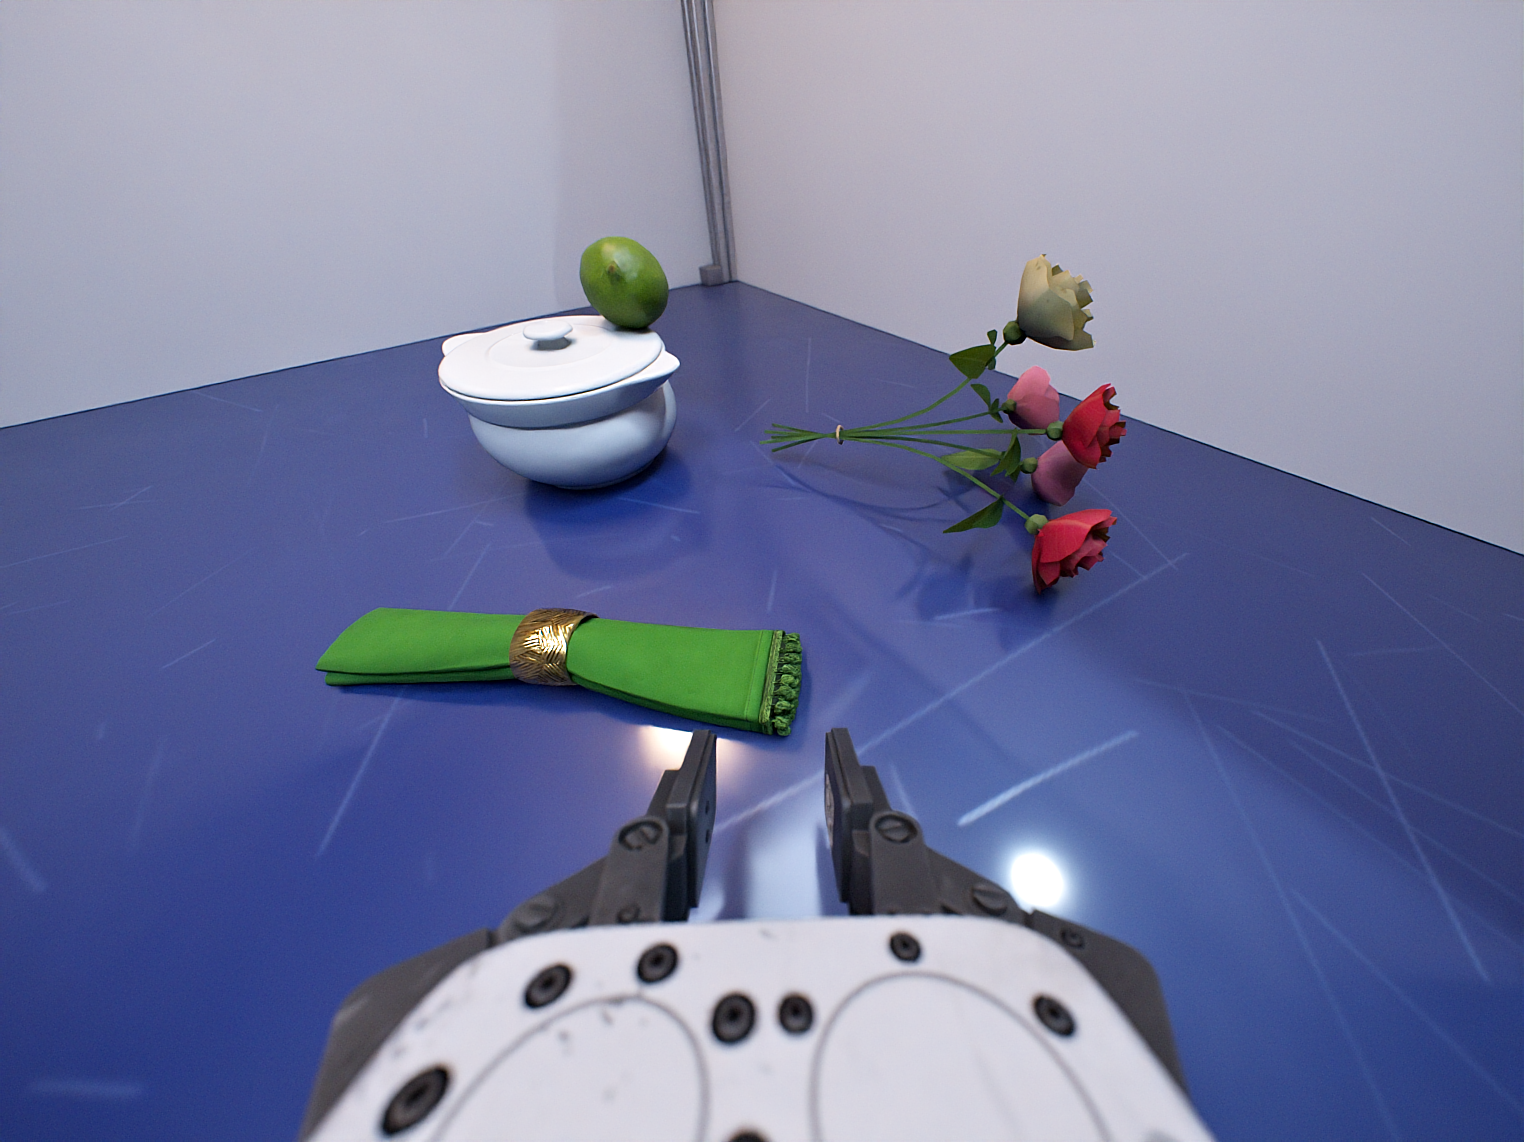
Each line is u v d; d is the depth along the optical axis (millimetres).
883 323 609
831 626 265
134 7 358
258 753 213
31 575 293
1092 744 216
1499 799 199
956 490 360
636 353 315
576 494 355
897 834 101
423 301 566
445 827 191
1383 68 260
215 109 404
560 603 277
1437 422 308
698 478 371
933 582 290
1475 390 290
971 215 462
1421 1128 135
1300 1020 151
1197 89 314
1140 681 240
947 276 512
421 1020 57
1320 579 293
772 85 557
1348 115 276
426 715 226
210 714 226
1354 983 157
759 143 615
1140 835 189
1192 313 373
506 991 60
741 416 446
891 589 286
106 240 406
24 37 339
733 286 770
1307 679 241
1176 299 376
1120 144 356
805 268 664
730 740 217
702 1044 53
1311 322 328
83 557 305
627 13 538
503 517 335
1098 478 372
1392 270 291
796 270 680
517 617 236
